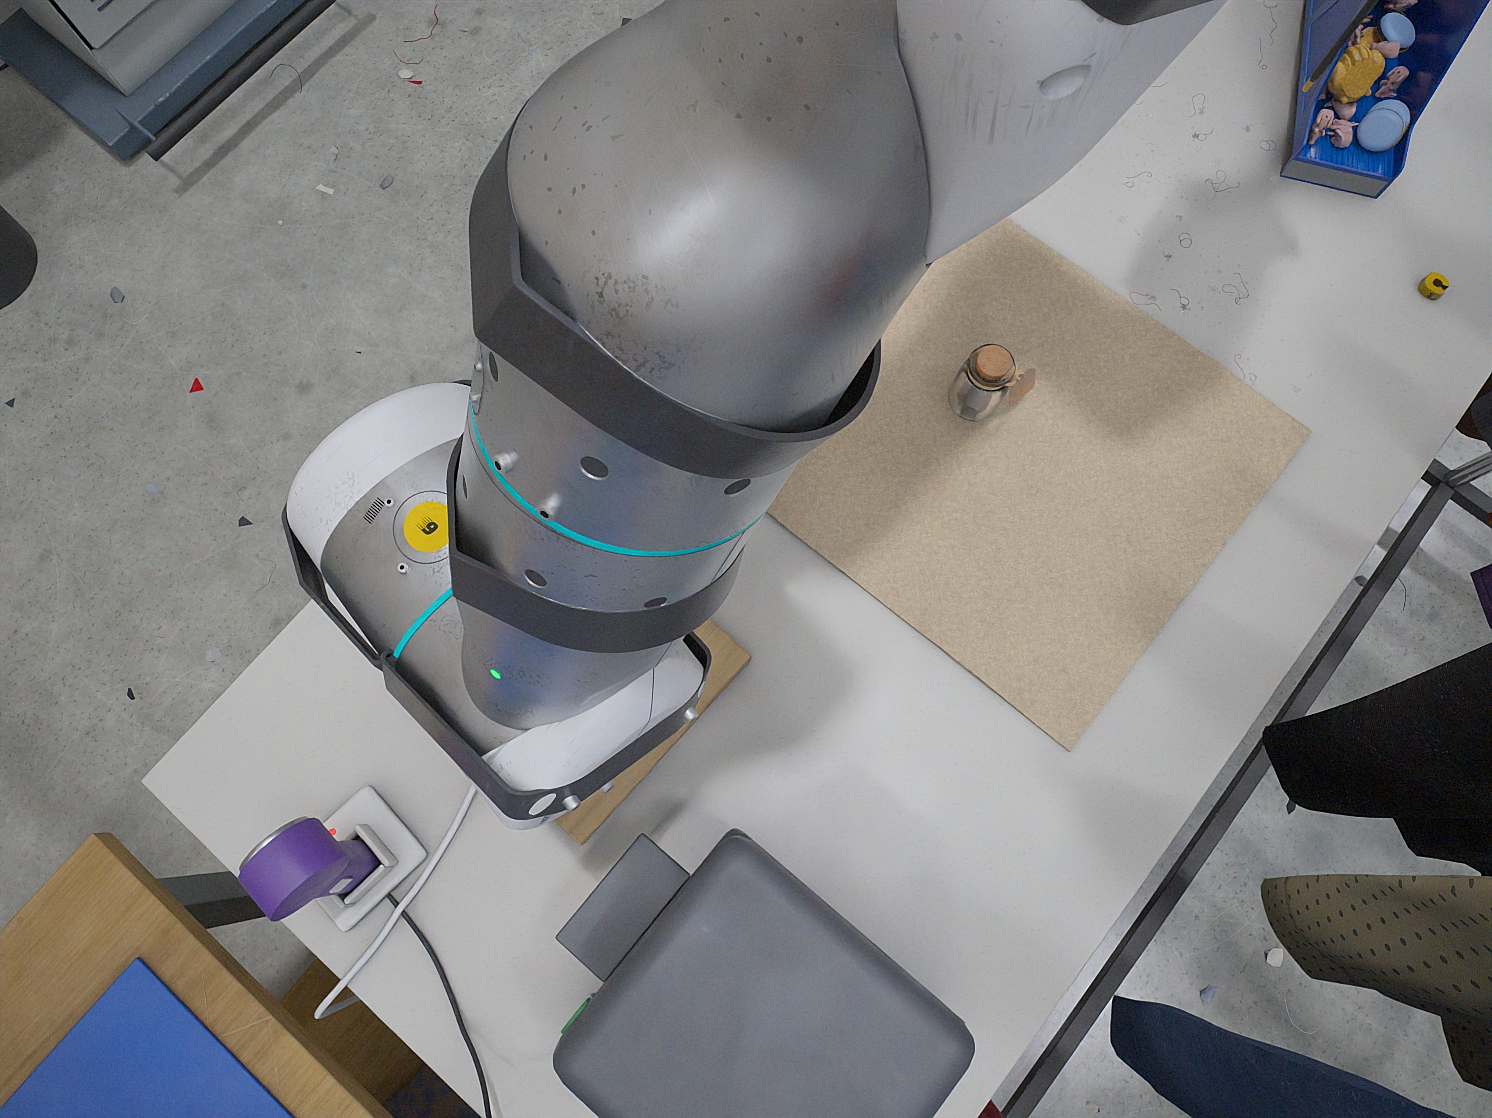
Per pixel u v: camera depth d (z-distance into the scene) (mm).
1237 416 919
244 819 840
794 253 205
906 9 164
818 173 194
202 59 2021
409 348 1934
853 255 208
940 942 811
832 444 916
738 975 657
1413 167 990
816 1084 640
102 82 2010
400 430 460
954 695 861
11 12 2149
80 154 2054
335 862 692
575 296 221
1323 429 920
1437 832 848
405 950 813
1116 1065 1603
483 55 2105
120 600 1812
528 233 223
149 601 1812
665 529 285
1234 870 1678
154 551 1835
